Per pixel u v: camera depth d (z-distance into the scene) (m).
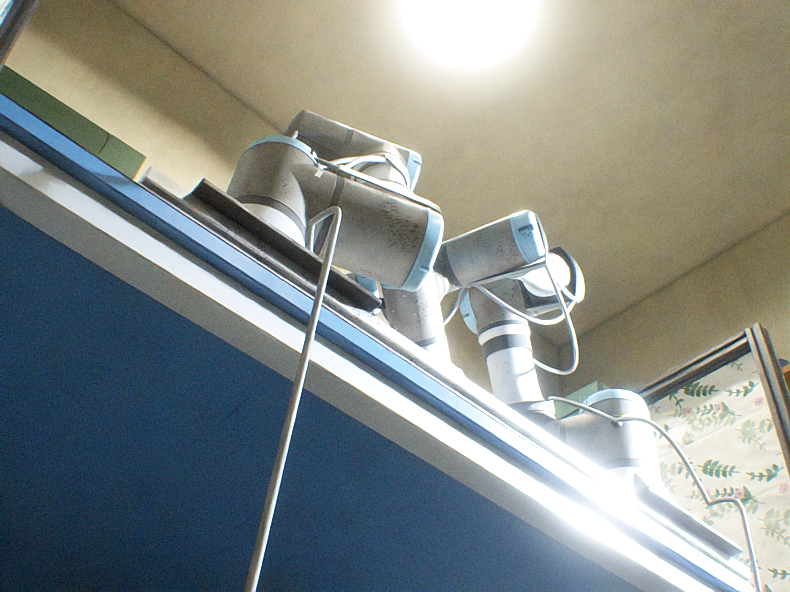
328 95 2.721
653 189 2.862
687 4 2.389
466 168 2.873
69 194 0.519
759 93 2.564
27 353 0.663
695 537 0.856
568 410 2.427
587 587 0.847
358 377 0.617
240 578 0.906
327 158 0.992
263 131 2.766
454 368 0.947
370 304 0.669
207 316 0.567
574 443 0.997
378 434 0.695
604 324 3.324
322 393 0.615
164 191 0.586
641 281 3.164
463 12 2.184
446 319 0.983
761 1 2.350
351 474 0.741
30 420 0.730
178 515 0.822
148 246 0.542
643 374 2.986
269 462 0.740
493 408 0.725
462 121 2.743
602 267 3.133
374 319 0.674
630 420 0.938
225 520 0.820
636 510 0.814
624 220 2.968
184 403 0.690
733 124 2.653
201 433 0.718
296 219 0.733
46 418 0.726
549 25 2.481
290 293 0.600
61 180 0.520
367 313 0.672
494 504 0.753
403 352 0.683
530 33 2.505
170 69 2.581
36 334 0.645
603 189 2.882
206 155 2.478
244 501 0.791
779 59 2.473
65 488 0.808
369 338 0.636
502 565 0.831
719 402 1.442
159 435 0.726
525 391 1.074
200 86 2.647
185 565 0.897
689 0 2.379
